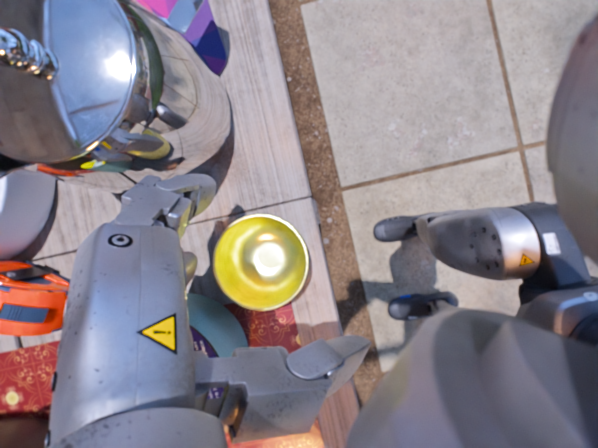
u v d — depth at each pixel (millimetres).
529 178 1137
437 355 50
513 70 1129
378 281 1170
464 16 1134
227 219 327
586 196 53
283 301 275
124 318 119
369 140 1161
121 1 191
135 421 96
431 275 1159
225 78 323
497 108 1134
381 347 1174
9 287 281
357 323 1182
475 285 1152
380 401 53
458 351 53
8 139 190
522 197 1136
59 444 93
